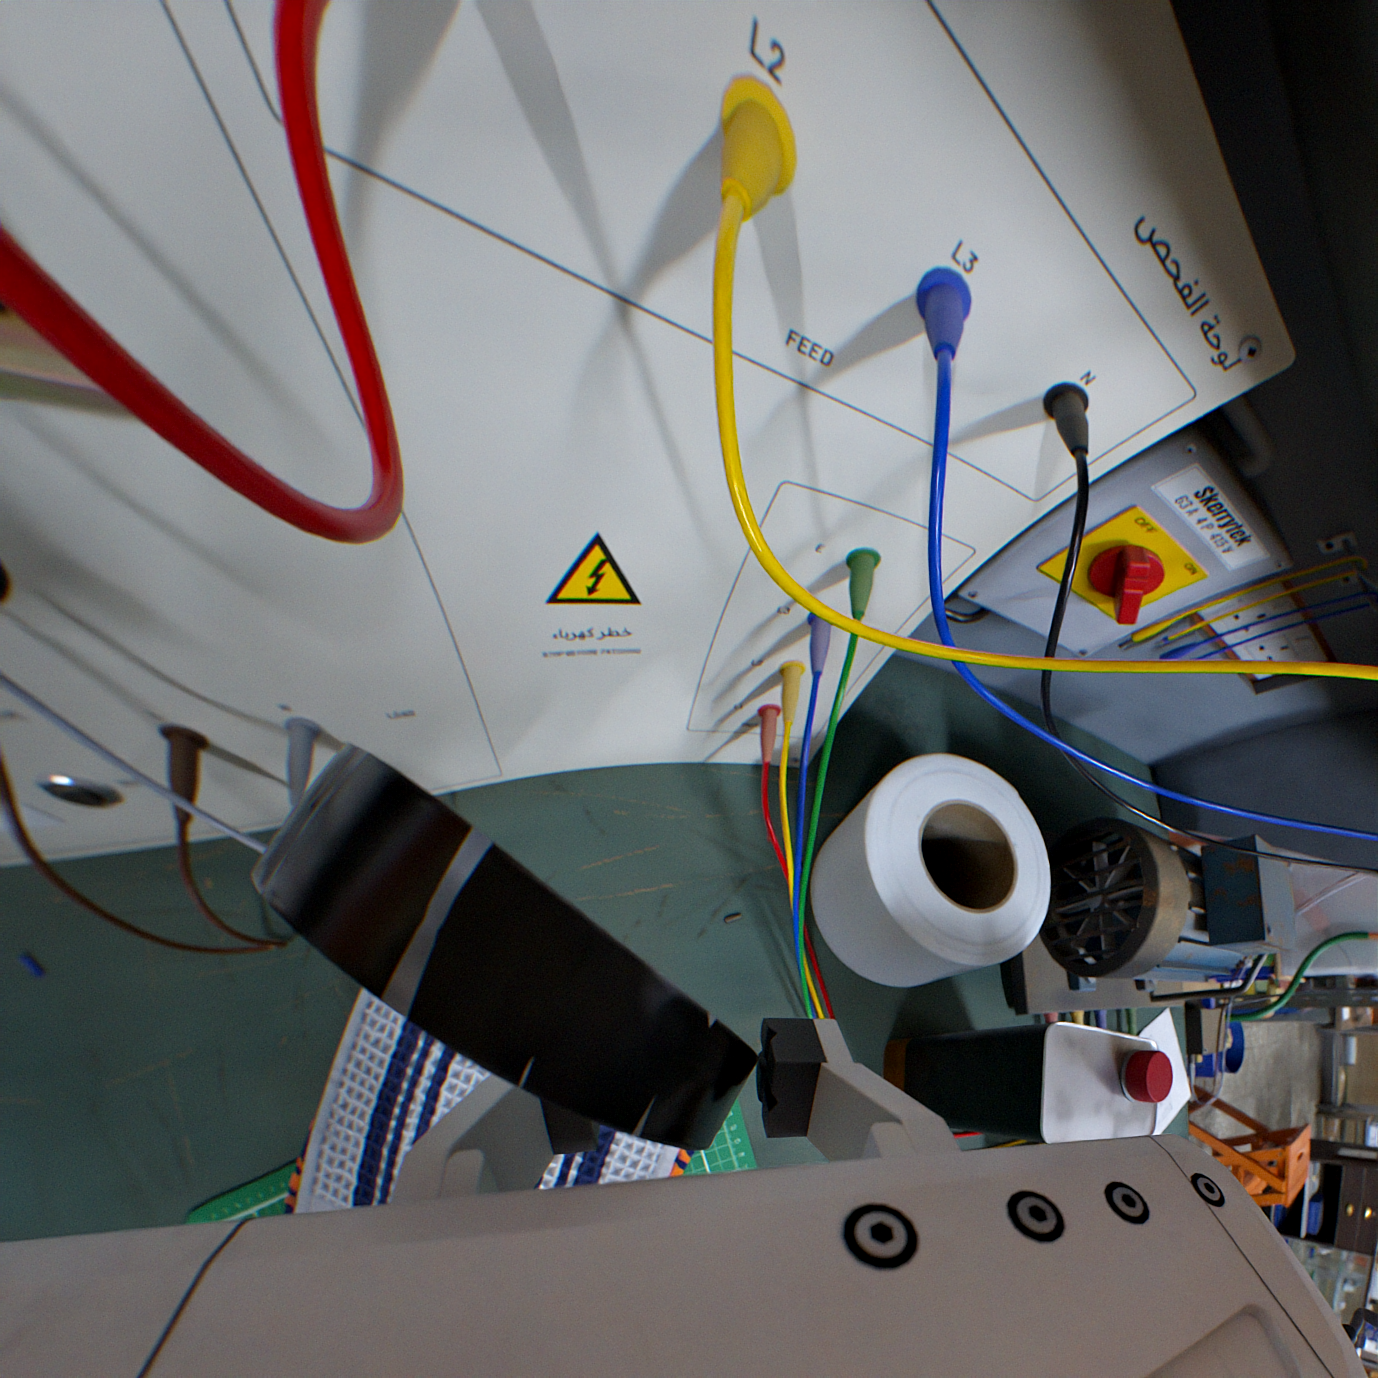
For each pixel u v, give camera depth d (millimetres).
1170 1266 68
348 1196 80
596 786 173
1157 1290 63
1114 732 484
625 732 152
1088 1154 79
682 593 80
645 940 230
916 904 264
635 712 141
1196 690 384
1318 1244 3132
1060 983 469
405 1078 110
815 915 310
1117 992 535
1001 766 403
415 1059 114
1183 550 143
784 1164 326
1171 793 191
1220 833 555
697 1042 54
